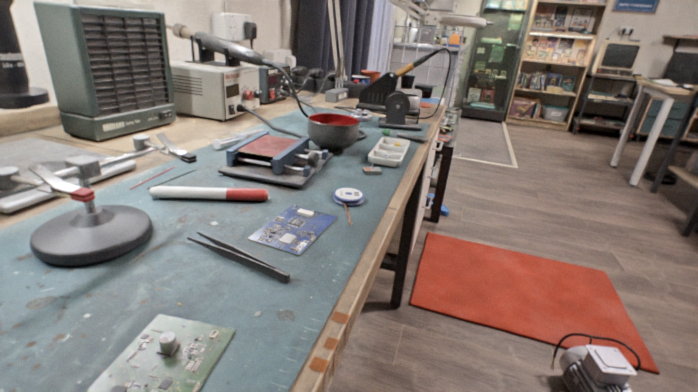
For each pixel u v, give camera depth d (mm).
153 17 646
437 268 1715
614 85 4526
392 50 3148
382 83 998
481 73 4621
